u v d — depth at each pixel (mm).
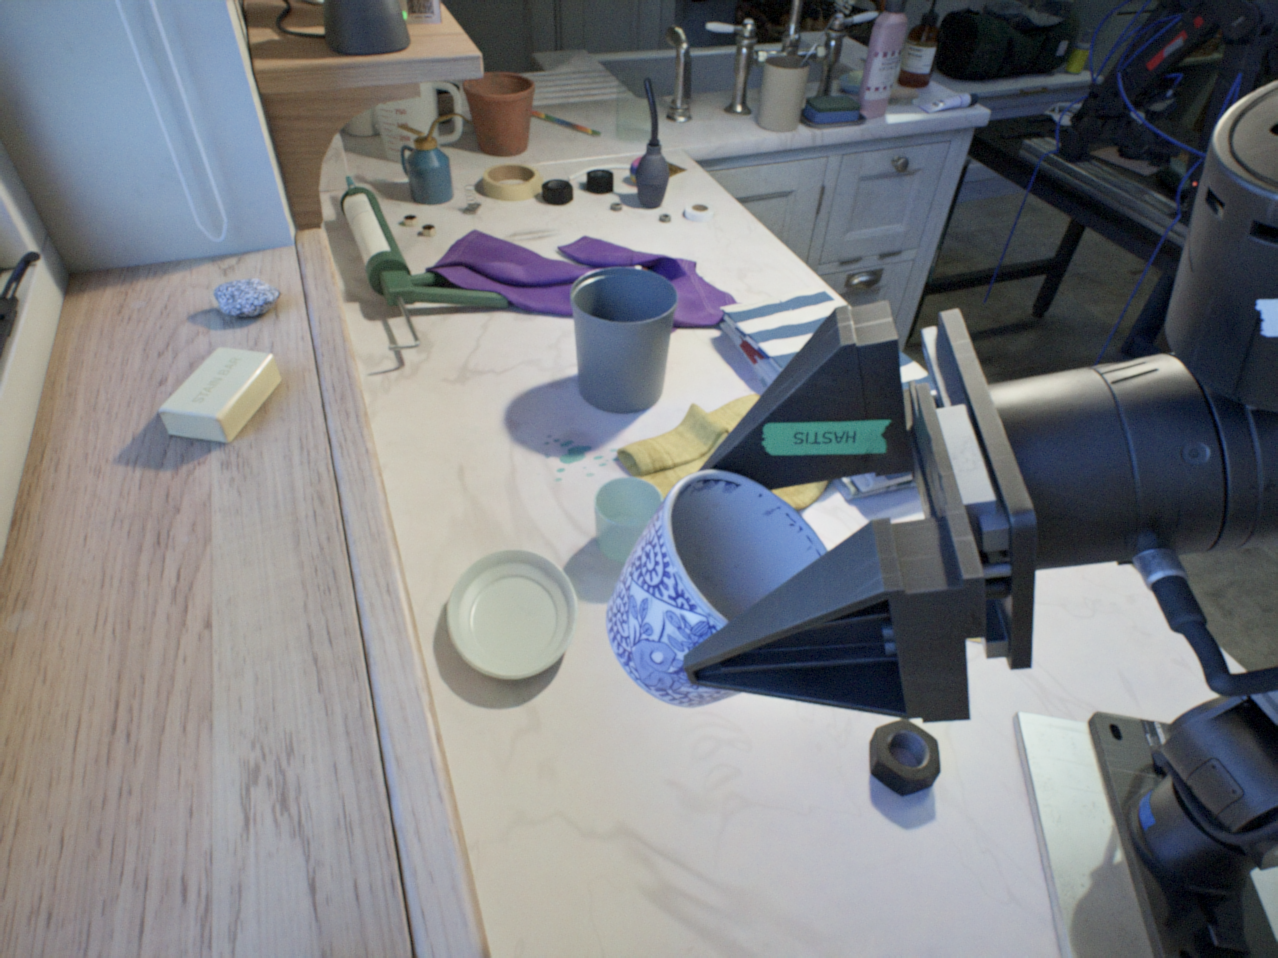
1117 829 565
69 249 636
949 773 602
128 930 303
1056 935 524
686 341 1016
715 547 347
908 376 903
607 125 1557
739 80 1586
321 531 453
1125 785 579
